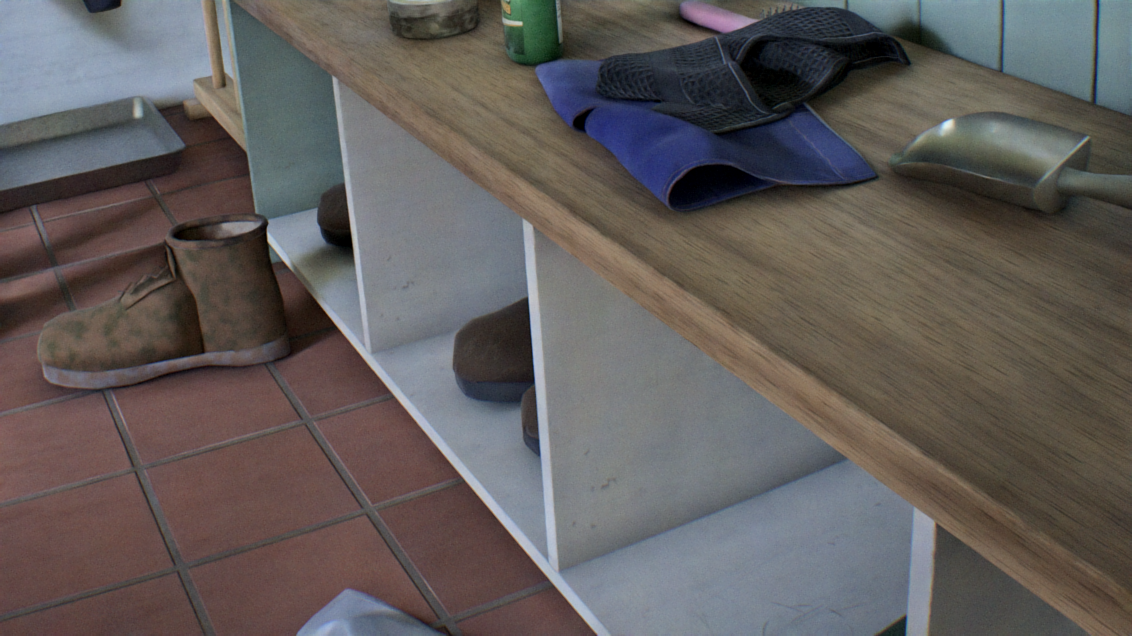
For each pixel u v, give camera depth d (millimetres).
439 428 1408
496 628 1195
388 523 1368
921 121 1021
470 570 1280
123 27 2687
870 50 1155
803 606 1075
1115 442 603
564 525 1152
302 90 1963
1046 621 724
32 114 2652
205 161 2435
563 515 1149
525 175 1010
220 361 1703
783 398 725
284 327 1731
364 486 1436
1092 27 1010
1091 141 943
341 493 1427
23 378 1730
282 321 1727
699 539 1180
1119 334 693
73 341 1676
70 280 2007
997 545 576
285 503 1419
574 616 1199
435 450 1489
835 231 861
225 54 2775
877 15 1253
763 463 1224
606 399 1140
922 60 1153
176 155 2379
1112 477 578
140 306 1687
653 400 1160
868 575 1100
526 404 1322
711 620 1075
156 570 1324
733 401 1194
